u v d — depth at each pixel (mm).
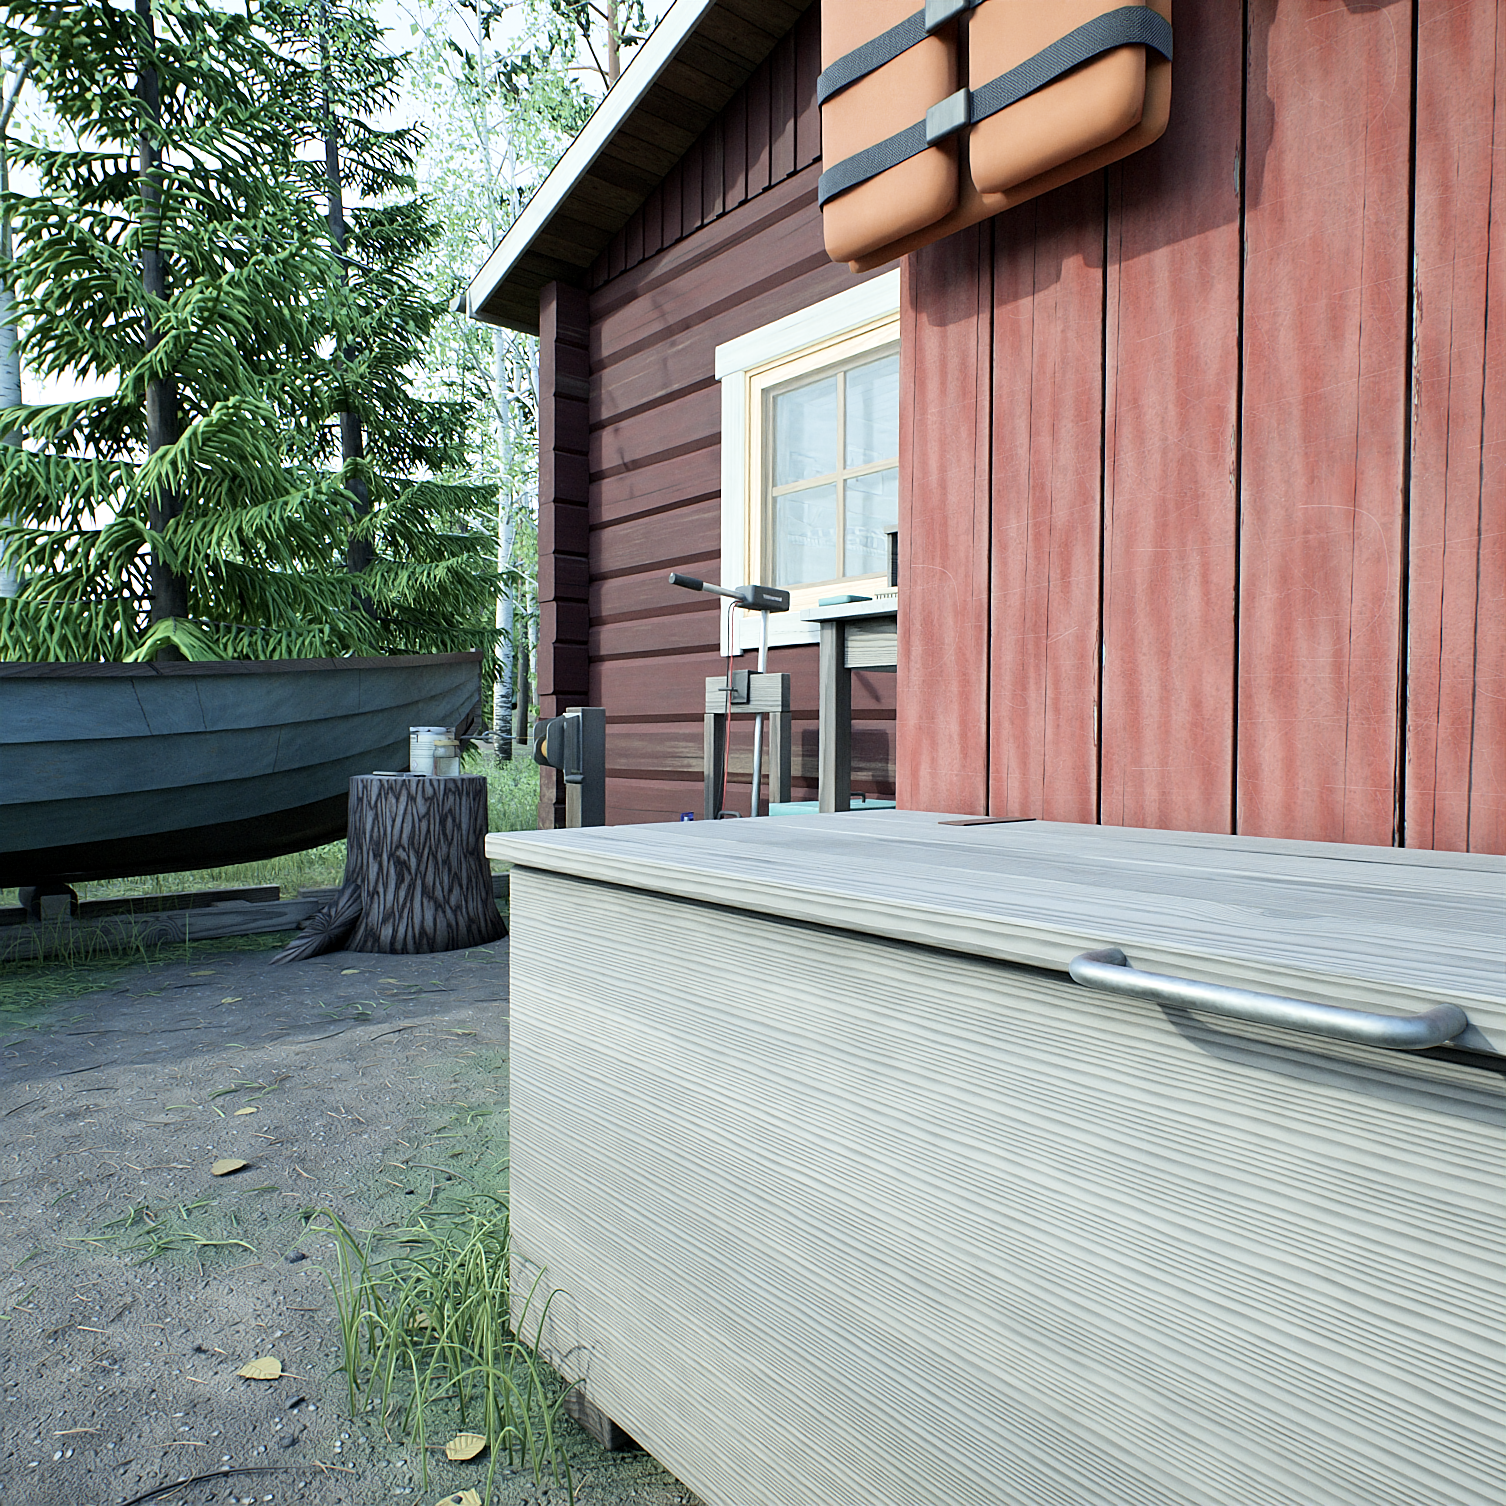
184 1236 1164
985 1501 522
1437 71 821
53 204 4826
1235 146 940
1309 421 895
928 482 1207
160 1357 949
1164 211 990
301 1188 1289
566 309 4728
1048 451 1087
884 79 1093
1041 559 1094
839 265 3614
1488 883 613
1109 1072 469
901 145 1076
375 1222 1203
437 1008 2137
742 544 4000
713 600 4153
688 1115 703
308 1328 987
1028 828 959
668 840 836
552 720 3756
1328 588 884
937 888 582
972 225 1157
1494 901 546
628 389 4577
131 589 6174
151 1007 2129
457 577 11766
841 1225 596
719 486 4112
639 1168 746
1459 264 811
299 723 2804
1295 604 905
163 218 5367
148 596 5673
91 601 5415
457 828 2771
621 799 4645
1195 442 970
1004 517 1129
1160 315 994
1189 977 425
